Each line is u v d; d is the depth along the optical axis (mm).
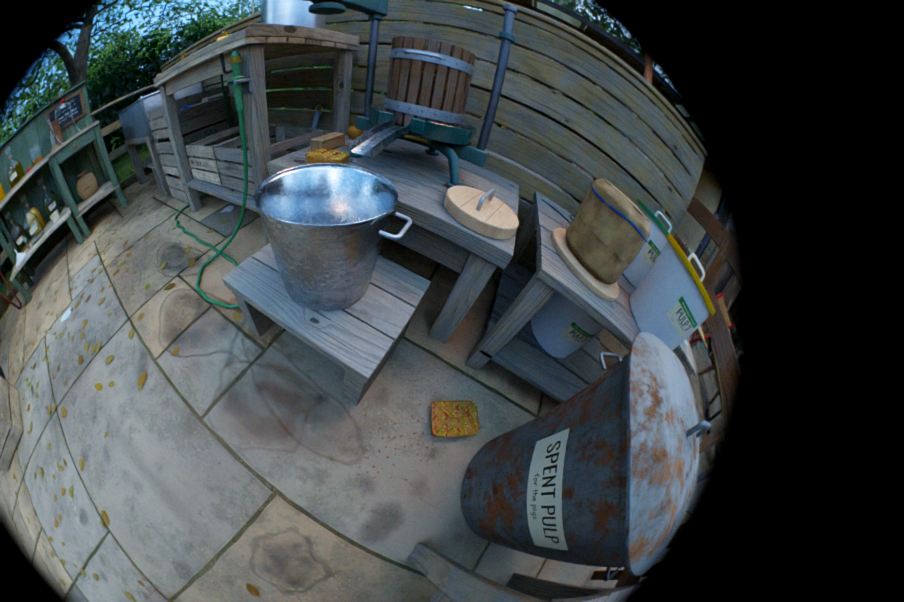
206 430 587
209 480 504
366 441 604
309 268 411
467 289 590
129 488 426
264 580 349
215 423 601
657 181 254
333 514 484
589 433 198
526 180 717
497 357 637
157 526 381
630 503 66
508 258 440
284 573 371
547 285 407
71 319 750
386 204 449
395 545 432
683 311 156
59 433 433
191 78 524
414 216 518
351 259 404
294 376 704
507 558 359
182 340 747
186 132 975
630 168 340
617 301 358
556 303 572
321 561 403
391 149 760
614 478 114
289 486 522
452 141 492
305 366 725
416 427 628
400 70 410
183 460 523
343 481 538
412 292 578
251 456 559
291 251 388
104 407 559
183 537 384
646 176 293
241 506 476
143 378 643
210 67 463
